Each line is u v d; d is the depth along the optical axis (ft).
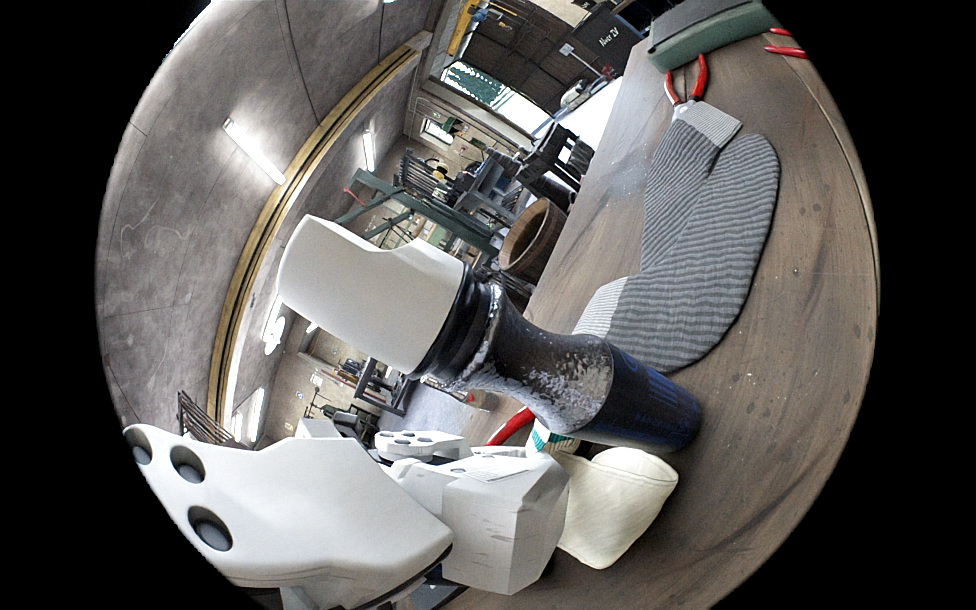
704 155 0.471
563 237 1.017
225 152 3.444
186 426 2.028
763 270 0.282
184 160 2.119
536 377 0.202
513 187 16.267
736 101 0.381
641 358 0.436
